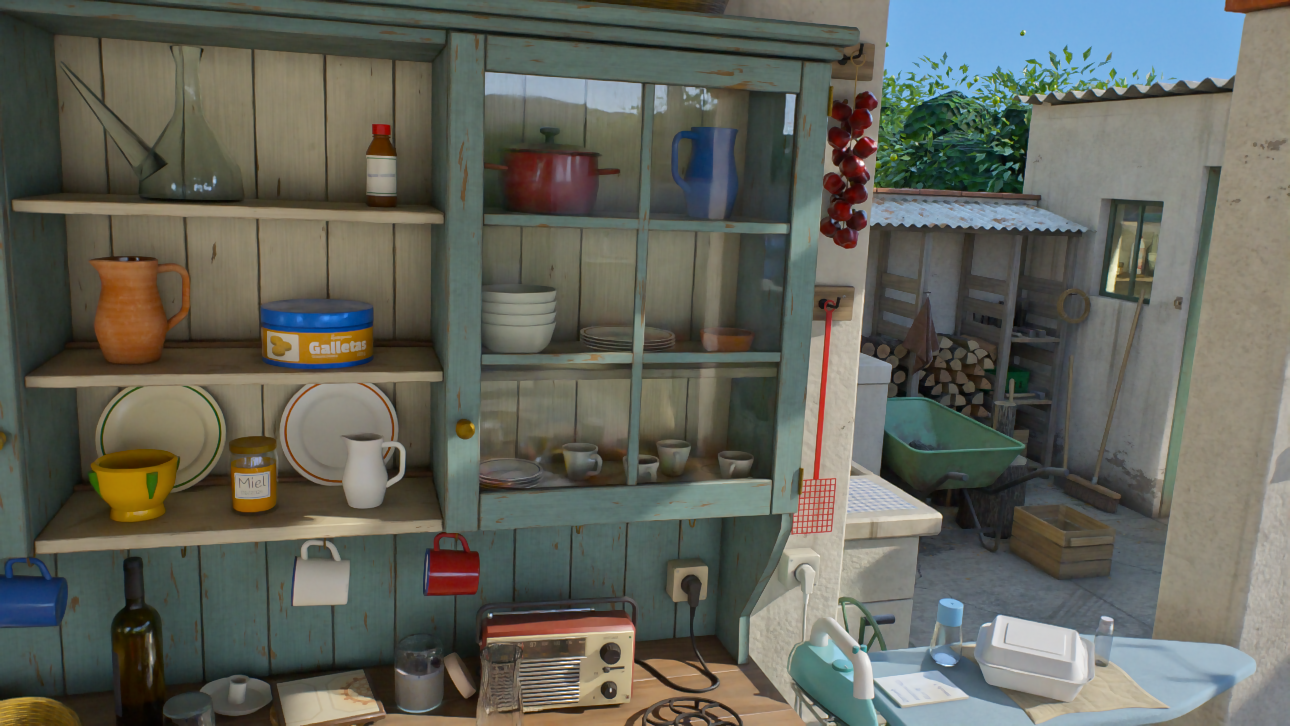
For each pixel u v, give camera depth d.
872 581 2.951
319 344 1.528
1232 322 2.251
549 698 1.761
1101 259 6.240
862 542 2.915
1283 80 2.122
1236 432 2.244
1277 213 2.139
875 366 4.936
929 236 5.886
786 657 2.182
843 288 2.026
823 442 2.104
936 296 6.611
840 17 1.935
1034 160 6.740
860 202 1.900
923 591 4.585
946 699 1.914
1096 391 6.201
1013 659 1.955
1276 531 2.215
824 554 2.159
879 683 1.962
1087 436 6.281
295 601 1.607
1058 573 4.792
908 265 6.509
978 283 6.441
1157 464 5.735
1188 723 2.381
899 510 2.962
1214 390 2.301
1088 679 1.910
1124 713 1.904
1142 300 5.817
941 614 2.052
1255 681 2.288
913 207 6.152
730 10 1.872
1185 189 5.524
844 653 1.983
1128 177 5.927
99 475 1.488
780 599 2.149
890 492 3.127
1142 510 5.848
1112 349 6.069
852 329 2.074
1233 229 2.246
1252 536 2.208
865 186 2.020
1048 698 1.943
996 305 6.264
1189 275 5.525
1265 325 2.170
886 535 2.907
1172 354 5.625
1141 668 2.088
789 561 2.083
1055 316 6.347
